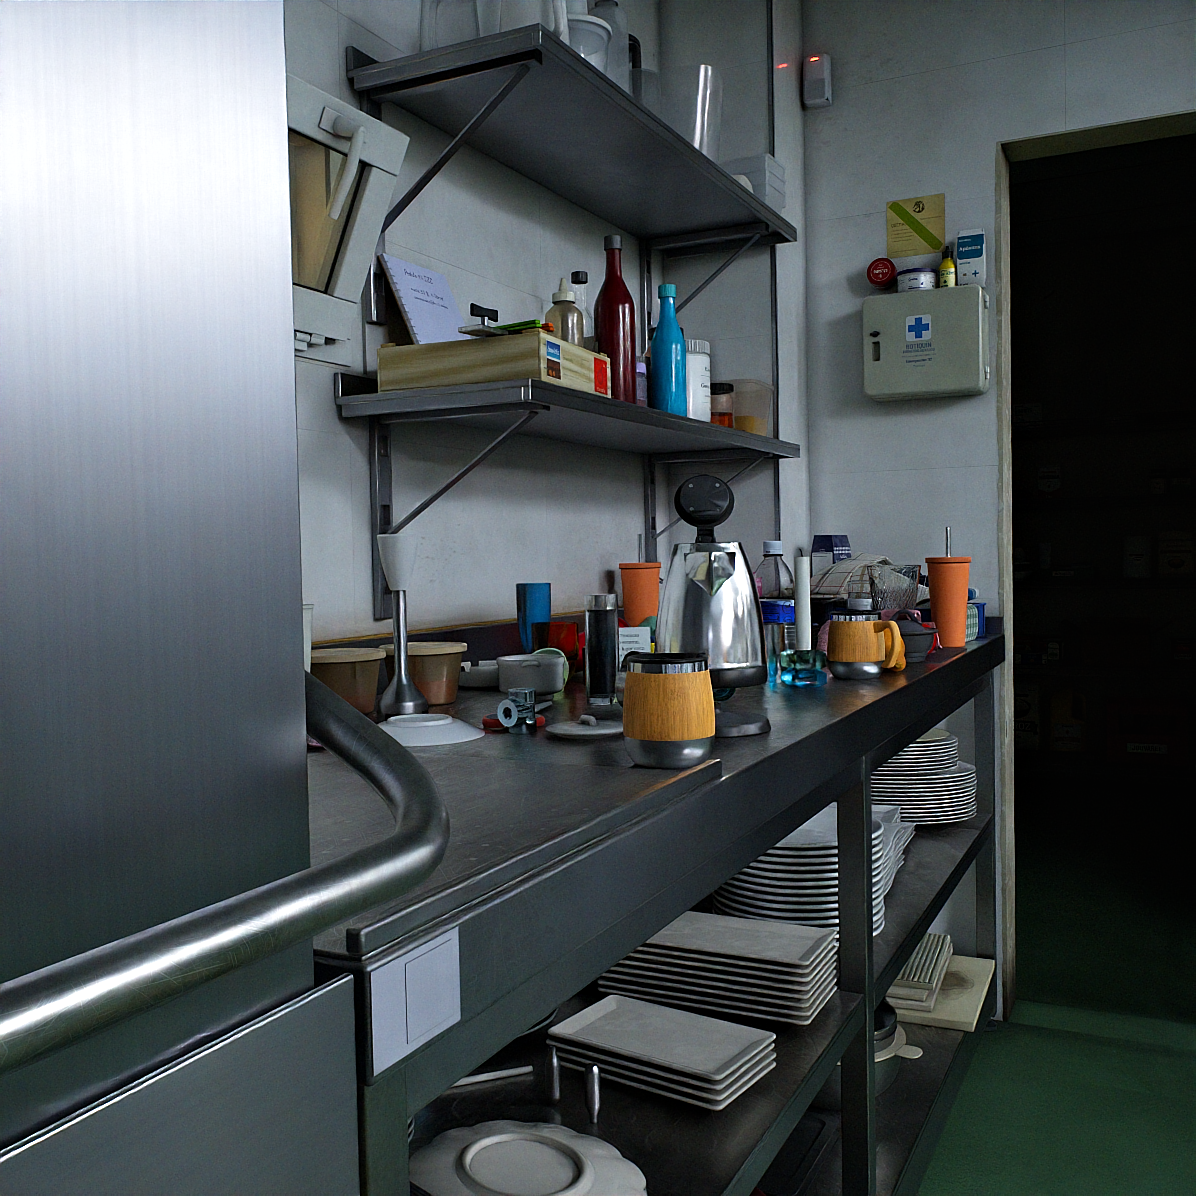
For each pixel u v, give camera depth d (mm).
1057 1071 2515
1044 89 2657
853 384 2879
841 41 2856
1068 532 5558
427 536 1935
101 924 462
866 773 1629
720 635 1302
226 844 522
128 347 474
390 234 1847
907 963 2572
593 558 2478
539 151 2084
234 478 527
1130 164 4393
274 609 550
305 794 569
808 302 2920
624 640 1748
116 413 469
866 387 2756
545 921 766
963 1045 2335
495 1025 760
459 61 1661
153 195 486
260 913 417
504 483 2155
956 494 2781
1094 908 3628
